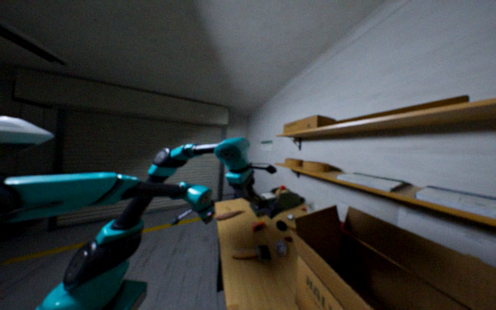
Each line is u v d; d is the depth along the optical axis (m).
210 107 1.586
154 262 0.907
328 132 0.603
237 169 0.258
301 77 0.934
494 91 0.294
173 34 0.633
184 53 0.761
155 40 0.673
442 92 0.361
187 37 0.648
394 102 0.454
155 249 1.020
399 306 0.266
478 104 0.221
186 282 0.782
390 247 0.291
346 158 0.599
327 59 0.731
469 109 0.238
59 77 1.014
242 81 1.058
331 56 0.707
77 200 0.163
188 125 1.754
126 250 0.339
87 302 0.266
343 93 0.634
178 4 0.497
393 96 0.458
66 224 1.236
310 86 0.851
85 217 1.306
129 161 1.454
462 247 0.316
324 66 0.753
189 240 1.130
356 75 0.581
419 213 0.384
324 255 0.339
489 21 0.305
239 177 0.249
